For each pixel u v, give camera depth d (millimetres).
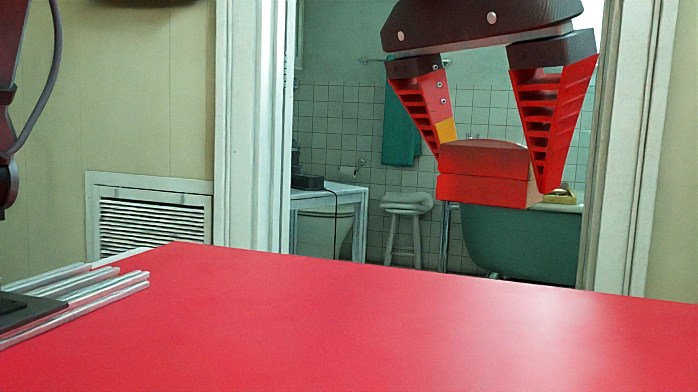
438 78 365
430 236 3776
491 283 791
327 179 3946
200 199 1554
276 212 1605
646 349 580
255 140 1498
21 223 1768
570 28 261
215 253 890
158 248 905
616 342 595
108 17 1588
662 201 1227
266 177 1552
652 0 1173
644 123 1197
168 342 546
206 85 1522
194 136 1551
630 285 1237
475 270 3713
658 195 1228
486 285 781
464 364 525
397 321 628
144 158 1607
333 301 686
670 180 1218
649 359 555
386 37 366
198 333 571
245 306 655
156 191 1594
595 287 1270
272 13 1506
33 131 1713
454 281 793
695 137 1195
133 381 466
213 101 1521
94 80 1626
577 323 647
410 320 633
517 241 2917
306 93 3919
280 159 1630
